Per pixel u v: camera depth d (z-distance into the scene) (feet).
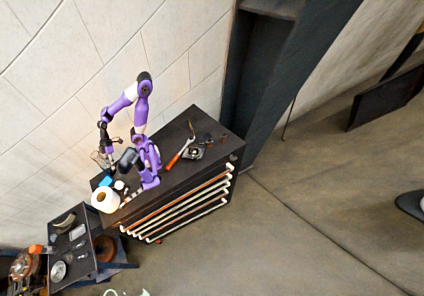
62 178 4.182
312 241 4.269
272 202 4.854
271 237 4.574
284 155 5.194
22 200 4.389
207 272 4.878
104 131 2.444
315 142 5.021
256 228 4.773
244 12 2.727
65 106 2.903
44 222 5.536
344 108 5.088
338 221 4.246
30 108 2.789
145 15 2.428
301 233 4.387
